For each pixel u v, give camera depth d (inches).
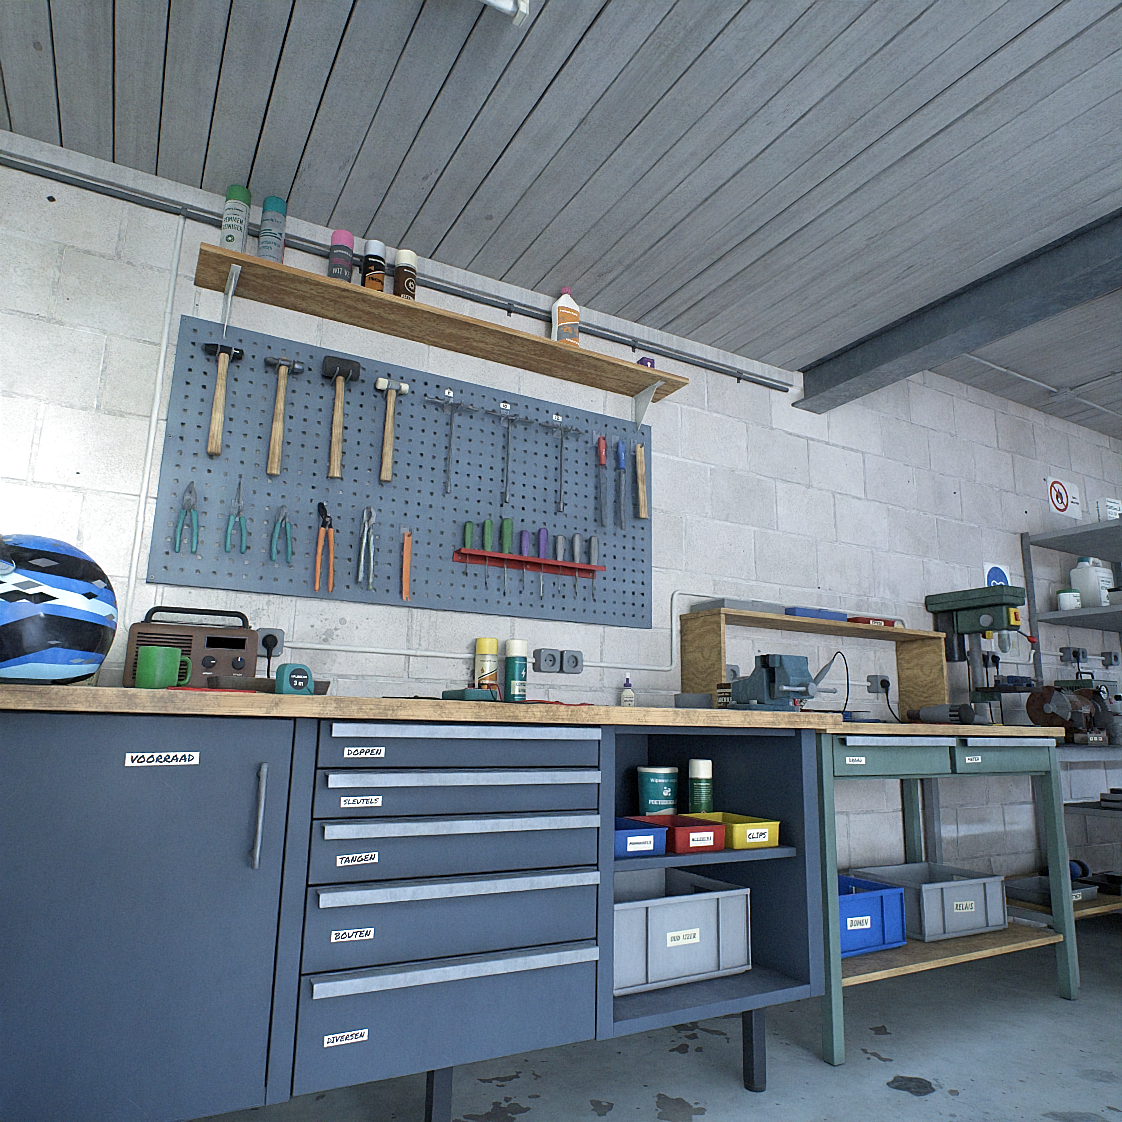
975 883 99.57
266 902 52.36
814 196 83.82
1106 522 137.48
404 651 87.28
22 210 76.61
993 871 130.58
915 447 139.31
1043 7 60.88
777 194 83.74
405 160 79.90
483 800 60.92
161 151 79.04
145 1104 47.20
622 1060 78.22
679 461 112.15
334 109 73.24
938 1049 82.05
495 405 97.99
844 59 66.34
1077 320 125.60
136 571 75.81
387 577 88.49
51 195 78.11
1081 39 63.55
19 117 74.61
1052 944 100.40
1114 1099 70.88
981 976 106.96
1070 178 79.81
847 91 69.70
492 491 95.77
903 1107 69.17
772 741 81.41
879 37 64.08
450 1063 56.36
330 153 79.04
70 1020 46.14
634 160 79.14
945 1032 86.75
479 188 84.07
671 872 87.80
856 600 125.21
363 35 65.13
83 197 79.54
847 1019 90.38
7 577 47.76
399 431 91.19
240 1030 50.34
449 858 58.86
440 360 96.32
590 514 102.15
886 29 63.31
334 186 83.99
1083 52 64.78
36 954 45.90
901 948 91.74
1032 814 138.25
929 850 122.14
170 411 79.43
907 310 106.21
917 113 72.15
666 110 72.52
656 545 107.64
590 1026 62.05
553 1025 60.59
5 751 46.84
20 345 74.66
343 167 81.04
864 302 104.54
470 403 96.33
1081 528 141.11
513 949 60.21
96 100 72.42
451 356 97.15
